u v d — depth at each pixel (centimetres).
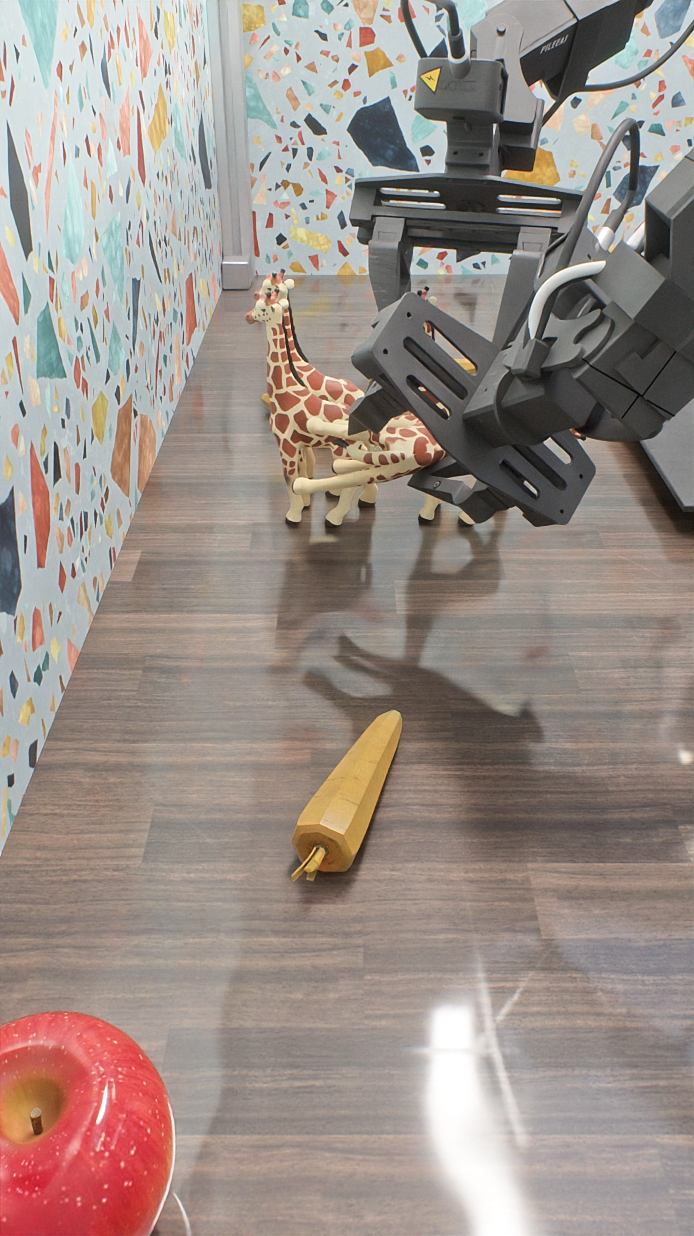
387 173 132.5
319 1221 33.7
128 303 76.1
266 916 44.6
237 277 132.3
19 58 50.8
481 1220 33.7
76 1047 31.2
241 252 134.4
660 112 128.4
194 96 109.4
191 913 44.7
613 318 42.1
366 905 45.1
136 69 79.1
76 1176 28.3
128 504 75.9
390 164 131.9
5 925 44.2
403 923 44.2
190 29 106.7
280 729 55.6
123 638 63.3
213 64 122.0
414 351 52.1
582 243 51.8
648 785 51.7
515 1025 39.9
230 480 83.0
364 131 129.7
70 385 60.0
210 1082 37.9
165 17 91.9
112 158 70.9
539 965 42.3
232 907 45.0
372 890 45.8
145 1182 29.5
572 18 62.4
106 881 46.3
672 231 38.1
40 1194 28.2
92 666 60.7
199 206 113.0
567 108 128.1
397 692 58.4
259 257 138.5
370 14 122.4
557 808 50.3
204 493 80.9
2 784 48.0
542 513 54.1
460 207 64.1
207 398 99.1
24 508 51.4
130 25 77.0
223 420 94.2
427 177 61.5
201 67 114.8
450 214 62.6
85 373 63.5
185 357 102.9
